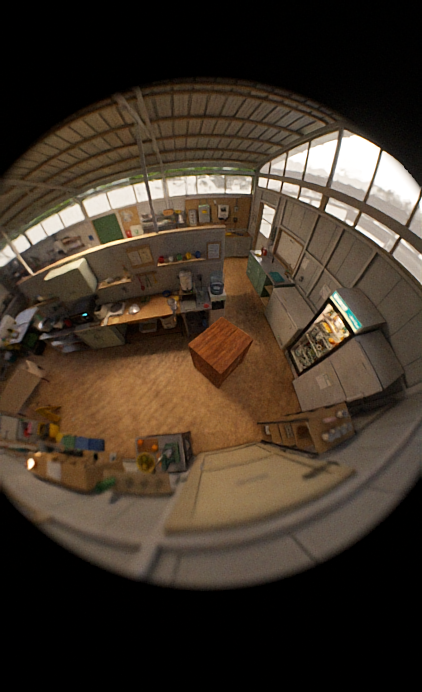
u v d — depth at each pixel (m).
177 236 2.081
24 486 0.367
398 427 0.563
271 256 3.718
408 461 0.225
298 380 2.472
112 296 2.775
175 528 0.359
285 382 2.752
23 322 2.749
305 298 2.884
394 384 1.142
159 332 3.252
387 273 1.123
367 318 1.262
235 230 4.818
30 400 2.404
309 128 0.954
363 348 1.214
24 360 3.040
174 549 0.257
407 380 0.953
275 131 1.322
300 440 1.195
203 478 1.010
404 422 0.552
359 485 0.321
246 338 2.302
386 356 1.125
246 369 2.947
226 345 2.244
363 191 1.029
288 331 2.737
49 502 0.358
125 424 2.370
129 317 2.633
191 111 0.932
